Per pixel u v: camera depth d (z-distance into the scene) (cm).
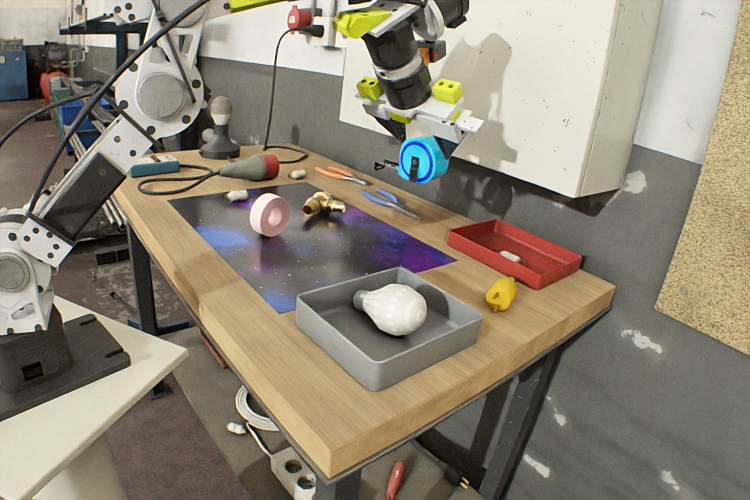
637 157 71.4
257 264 67.2
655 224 71.1
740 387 63.2
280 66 149.3
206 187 97.2
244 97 173.1
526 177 67.5
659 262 71.6
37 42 708.0
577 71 57.9
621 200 75.0
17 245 36.9
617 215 76.0
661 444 75.0
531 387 82.9
